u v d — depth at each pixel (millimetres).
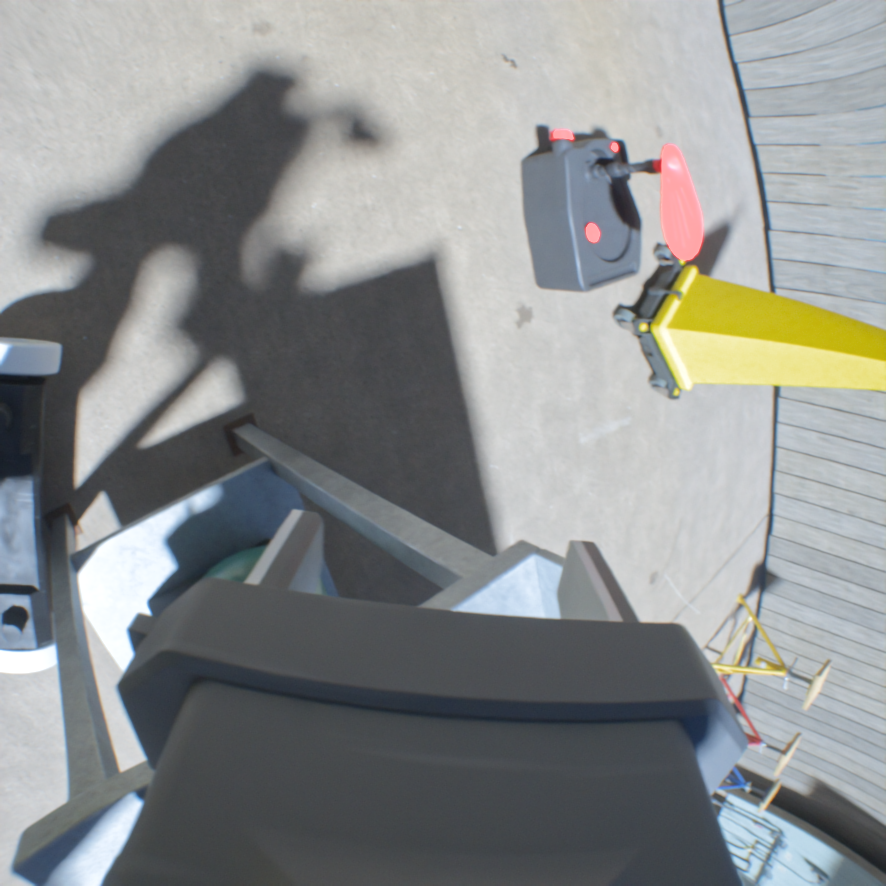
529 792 67
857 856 2982
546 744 76
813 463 2657
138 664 81
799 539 2893
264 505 959
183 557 880
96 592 782
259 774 63
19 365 656
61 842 280
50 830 283
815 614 2938
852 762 2928
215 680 77
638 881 51
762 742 2888
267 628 88
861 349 1284
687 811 63
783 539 2990
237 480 919
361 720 76
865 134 1708
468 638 94
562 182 1315
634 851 56
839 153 1838
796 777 3424
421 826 60
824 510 2687
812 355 1404
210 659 78
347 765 68
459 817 62
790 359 1477
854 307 2135
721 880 51
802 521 2836
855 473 2449
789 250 2301
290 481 892
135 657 87
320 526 158
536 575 531
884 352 1235
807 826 3252
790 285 2383
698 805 63
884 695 2595
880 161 1711
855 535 2552
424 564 604
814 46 1690
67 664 489
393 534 640
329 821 58
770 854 3612
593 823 62
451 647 91
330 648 87
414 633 93
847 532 2594
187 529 877
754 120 2089
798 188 2099
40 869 276
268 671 79
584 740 77
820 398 2490
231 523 926
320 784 64
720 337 1589
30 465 701
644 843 58
